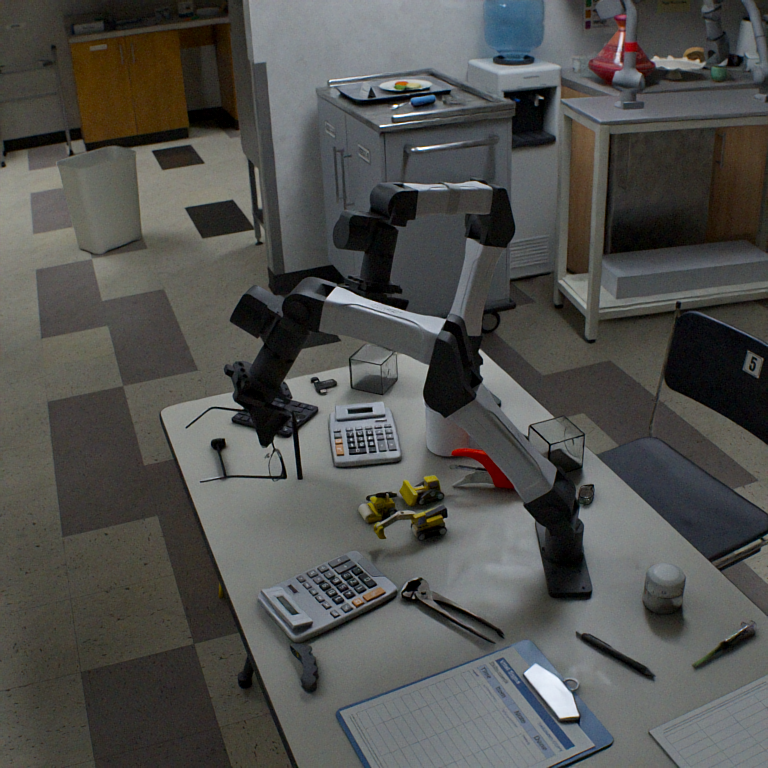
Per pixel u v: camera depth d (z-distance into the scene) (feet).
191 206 18.522
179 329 13.552
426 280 12.006
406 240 11.650
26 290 15.198
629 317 13.218
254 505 5.668
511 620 4.702
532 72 12.928
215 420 6.557
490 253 6.232
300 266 14.387
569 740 3.990
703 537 6.664
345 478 5.875
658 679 4.282
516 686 4.292
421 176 11.323
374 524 5.455
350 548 5.273
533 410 6.476
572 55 14.301
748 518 6.805
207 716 7.275
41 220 18.390
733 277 12.813
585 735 4.008
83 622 8.270
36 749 6.985
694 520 6.855
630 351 12.322
